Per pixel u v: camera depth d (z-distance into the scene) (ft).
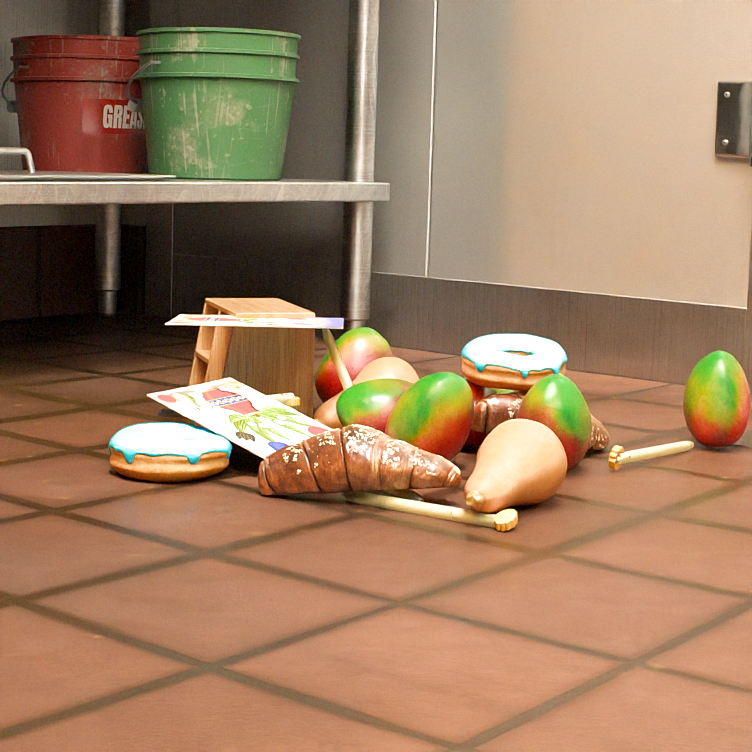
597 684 2.493
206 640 2.661
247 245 7.382
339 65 6.918
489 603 2.943
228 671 2.502
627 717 2.342
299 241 7.169
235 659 2.563
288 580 3.060
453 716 2.332
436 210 6.653
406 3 6.647
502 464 3.607
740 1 5.657
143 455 3.879
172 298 7.731
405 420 4.061
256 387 4.776
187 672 2.488
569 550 3.360
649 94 5.945
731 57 5.706
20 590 2.913
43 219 7.594
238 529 3.460
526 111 6.313
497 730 2.278
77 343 6.616
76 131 6.585
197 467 3.901
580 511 3.744
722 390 4.500
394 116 6.748
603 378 6.067
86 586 2.957
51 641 2.617
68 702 2.327
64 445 4.351
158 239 7.747
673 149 5.903
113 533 3.381
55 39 6.500
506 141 6.390
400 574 3.131
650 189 5.984
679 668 2.580
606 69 6.055
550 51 6.211
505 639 2.722
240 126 6.081
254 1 7.209
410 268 6.772
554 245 6.291
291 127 7.135
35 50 6.548
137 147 6.772
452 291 6.628
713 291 5.854
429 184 6.666
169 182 5.604
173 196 5.626
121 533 3.380
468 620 2.827
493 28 6.375
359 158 6.537
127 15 7.772
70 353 6.289
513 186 6.390
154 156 6.207
